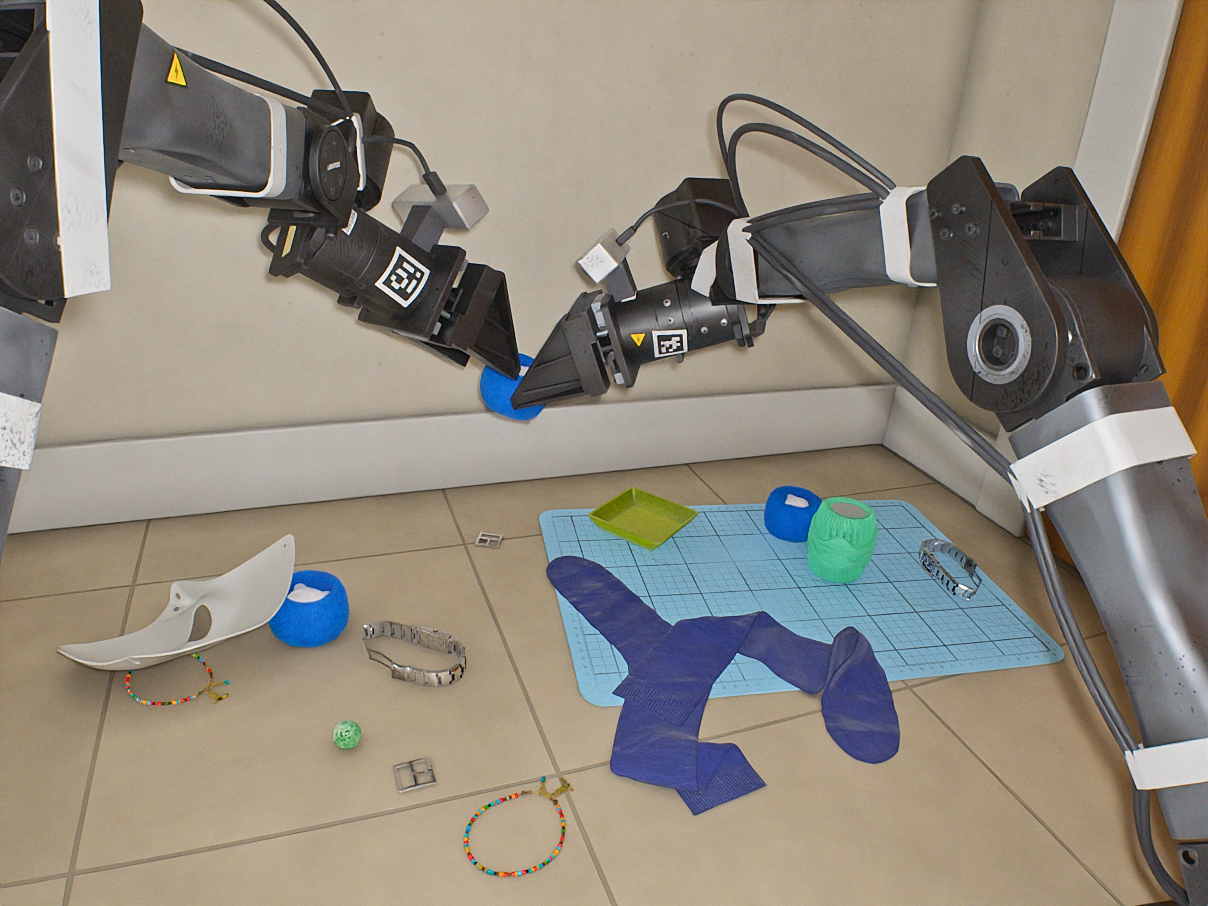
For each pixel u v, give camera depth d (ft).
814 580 2.552
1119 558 1.075
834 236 1.553
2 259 0.748
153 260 2.283
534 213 2.639
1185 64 2.146
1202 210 2.166
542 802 1.698
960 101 3.020
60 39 0.775
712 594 2.441
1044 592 2.594
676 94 2.628
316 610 2.038
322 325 2.551
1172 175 2.237
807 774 1.821
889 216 1.375
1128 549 1.063
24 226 0.772
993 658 2.245
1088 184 2.482
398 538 2.604
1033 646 2.308
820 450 3.511
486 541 2.630
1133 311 1.168
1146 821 1.069
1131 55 2.275
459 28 2.306
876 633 2.319
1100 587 1.108
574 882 1.527
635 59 2.529
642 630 2.243
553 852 1.580
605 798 1.720
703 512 2.905
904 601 2.479
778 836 1.658
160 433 2.509
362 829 1.595
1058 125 2.625
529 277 2.732
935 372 3.317
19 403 0.817
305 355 2.573
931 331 3.315
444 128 2.420
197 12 2.047
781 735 1.930
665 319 2.129
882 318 3.360
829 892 1.541
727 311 2.097
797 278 1.654
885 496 3.151
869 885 1.559
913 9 2.786
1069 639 1.136
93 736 1.736
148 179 2.185
